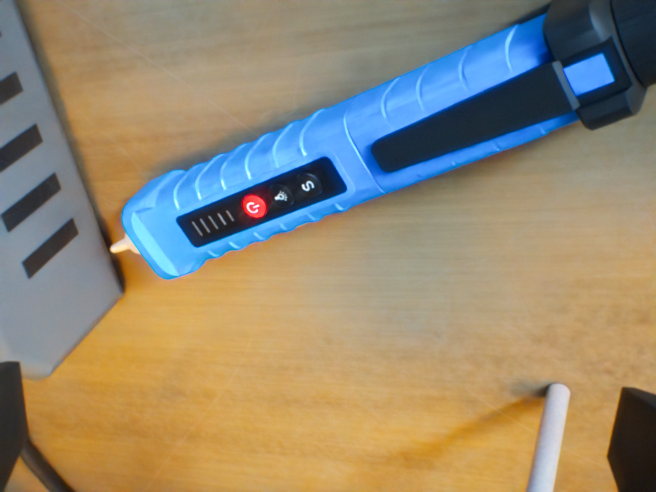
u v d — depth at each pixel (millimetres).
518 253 201
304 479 280
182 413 283
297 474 280
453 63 163
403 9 177
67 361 289
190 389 274
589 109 150
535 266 202
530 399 226
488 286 210
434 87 162
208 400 274
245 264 234
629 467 93
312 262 225
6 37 201
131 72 210
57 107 225
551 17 148
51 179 217
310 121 185
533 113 154
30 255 211
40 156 213
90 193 239
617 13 145
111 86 215
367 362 239
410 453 255
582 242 194
